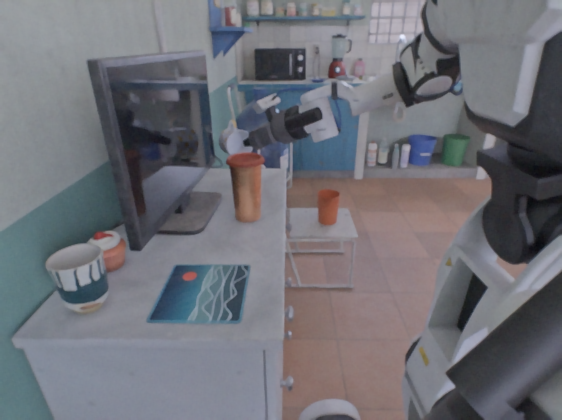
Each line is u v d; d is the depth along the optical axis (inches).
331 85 32.76
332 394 52.59
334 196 75.03
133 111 24.25
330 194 75.35
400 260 84.29
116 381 23.62
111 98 21.62
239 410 24.68
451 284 24.15
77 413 25.16
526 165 17.82
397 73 31.76
